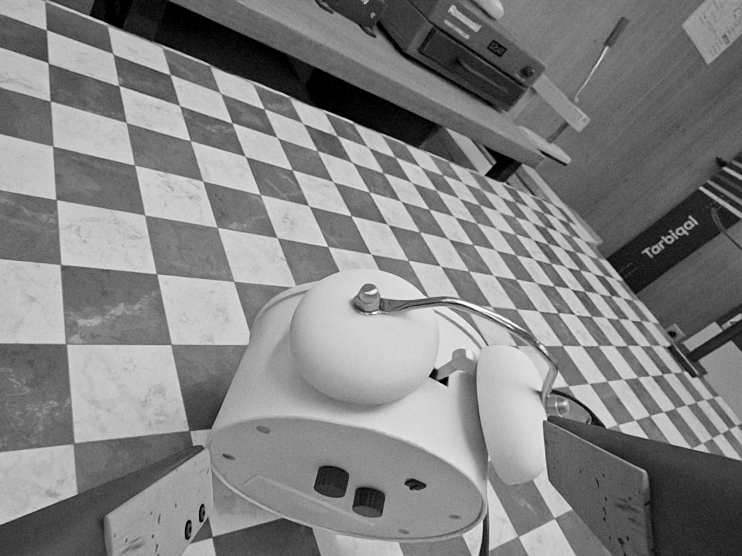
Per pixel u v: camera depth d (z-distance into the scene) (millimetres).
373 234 473
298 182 455
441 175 710
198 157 389
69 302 242
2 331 214
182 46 971
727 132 2552
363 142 618
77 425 207
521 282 615
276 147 475
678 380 726
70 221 275
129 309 260
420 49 1008
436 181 680
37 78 339
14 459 186
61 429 202
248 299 317
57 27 394
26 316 225
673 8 1955
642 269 2689
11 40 349
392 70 894
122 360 239
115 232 289
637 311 845
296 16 763
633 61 2113
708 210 2528
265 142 469
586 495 105
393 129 1153
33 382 208
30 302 231
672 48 2151
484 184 810
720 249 2535
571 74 2018
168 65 459
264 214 390
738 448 683
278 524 230
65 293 244
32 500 181
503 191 850
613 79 2154
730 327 761
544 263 719
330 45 764
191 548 201
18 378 206
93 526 80
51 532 74
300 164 481
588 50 1948
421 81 975
